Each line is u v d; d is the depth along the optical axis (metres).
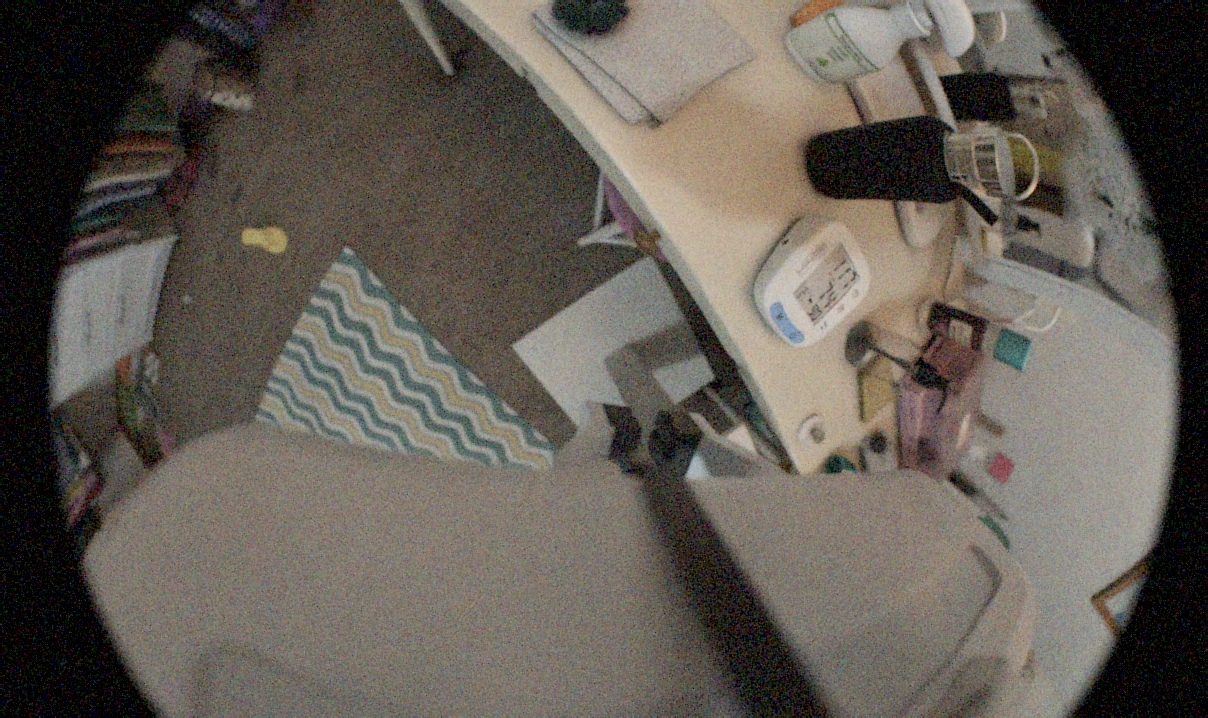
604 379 1.124
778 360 0.339
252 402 0.848
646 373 0.868
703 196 0.253
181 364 0.650
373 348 0.916
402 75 0.581
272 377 0.842
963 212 0.298
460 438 1.115
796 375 0.354
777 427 0.392
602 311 1.025
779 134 0.236
